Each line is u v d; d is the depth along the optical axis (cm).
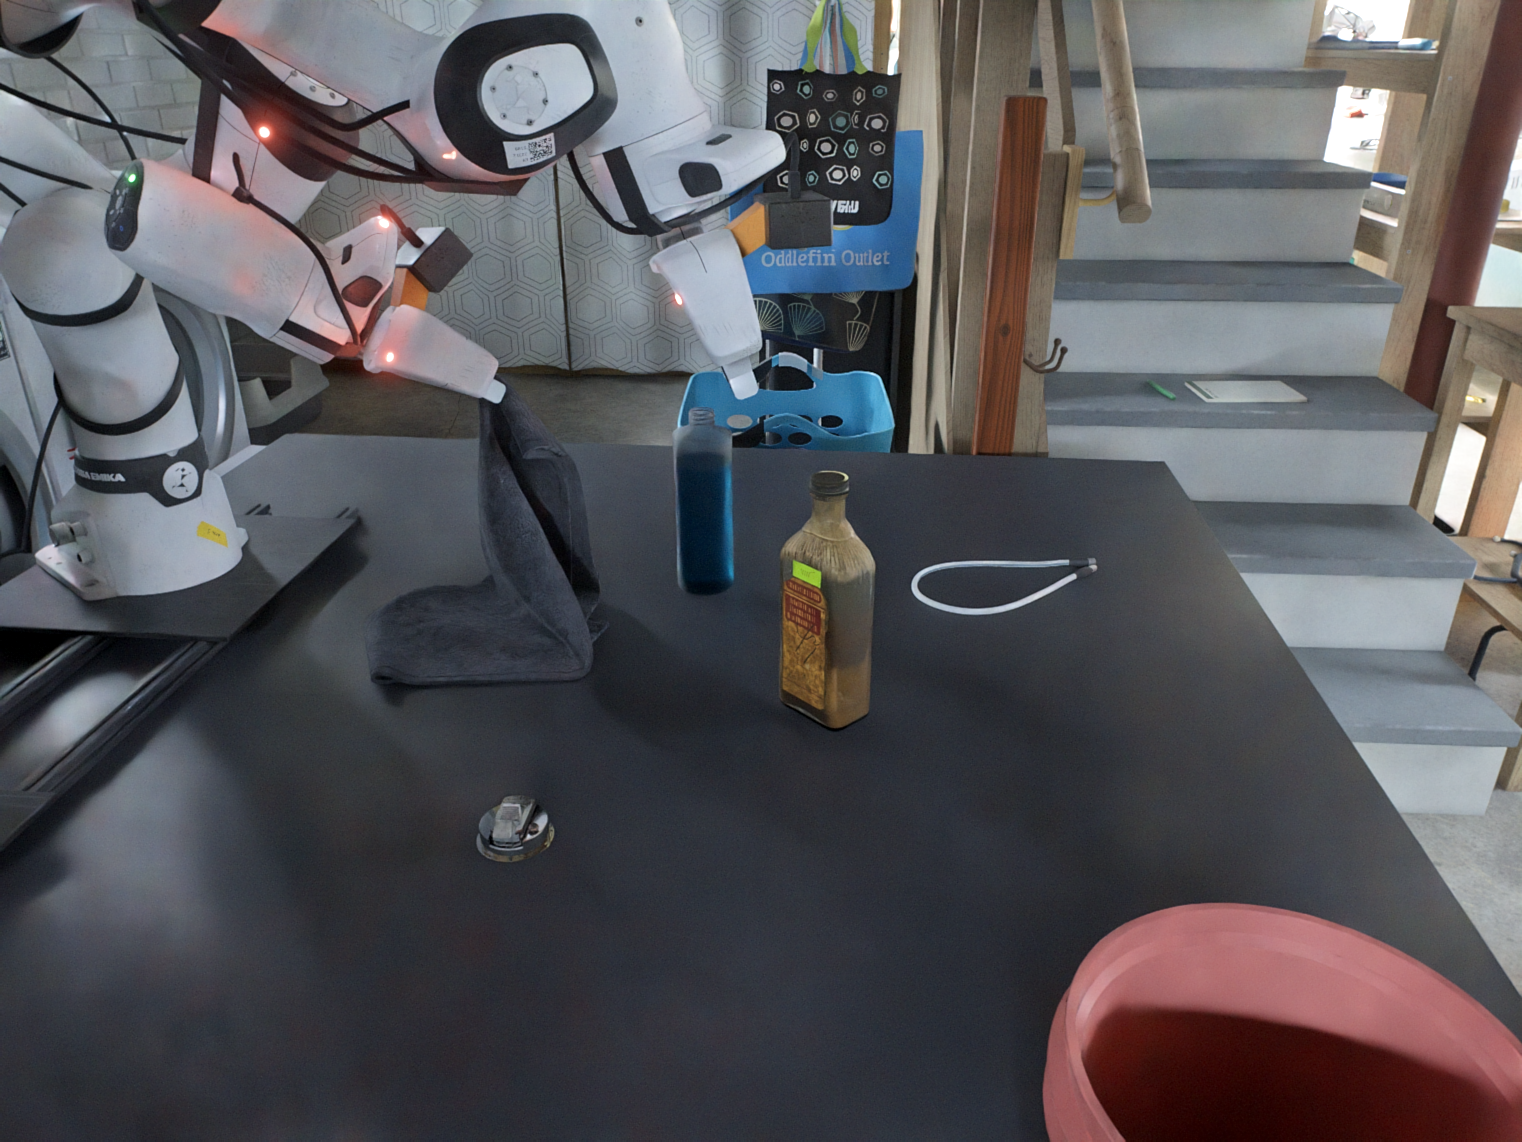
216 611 111.4
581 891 78.5
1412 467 223.7
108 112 107.9
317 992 70.2
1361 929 75.1
